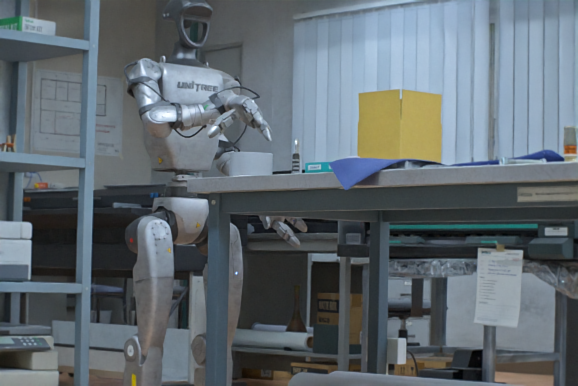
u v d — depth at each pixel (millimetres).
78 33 11385
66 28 11308
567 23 9026
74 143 11335
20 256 4845
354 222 6638
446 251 6092
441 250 6109
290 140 10765
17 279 4839
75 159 4889
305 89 10565
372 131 4004
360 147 4034
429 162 3447
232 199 3812
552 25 9104
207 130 4169
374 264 4260
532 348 9178
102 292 8441
